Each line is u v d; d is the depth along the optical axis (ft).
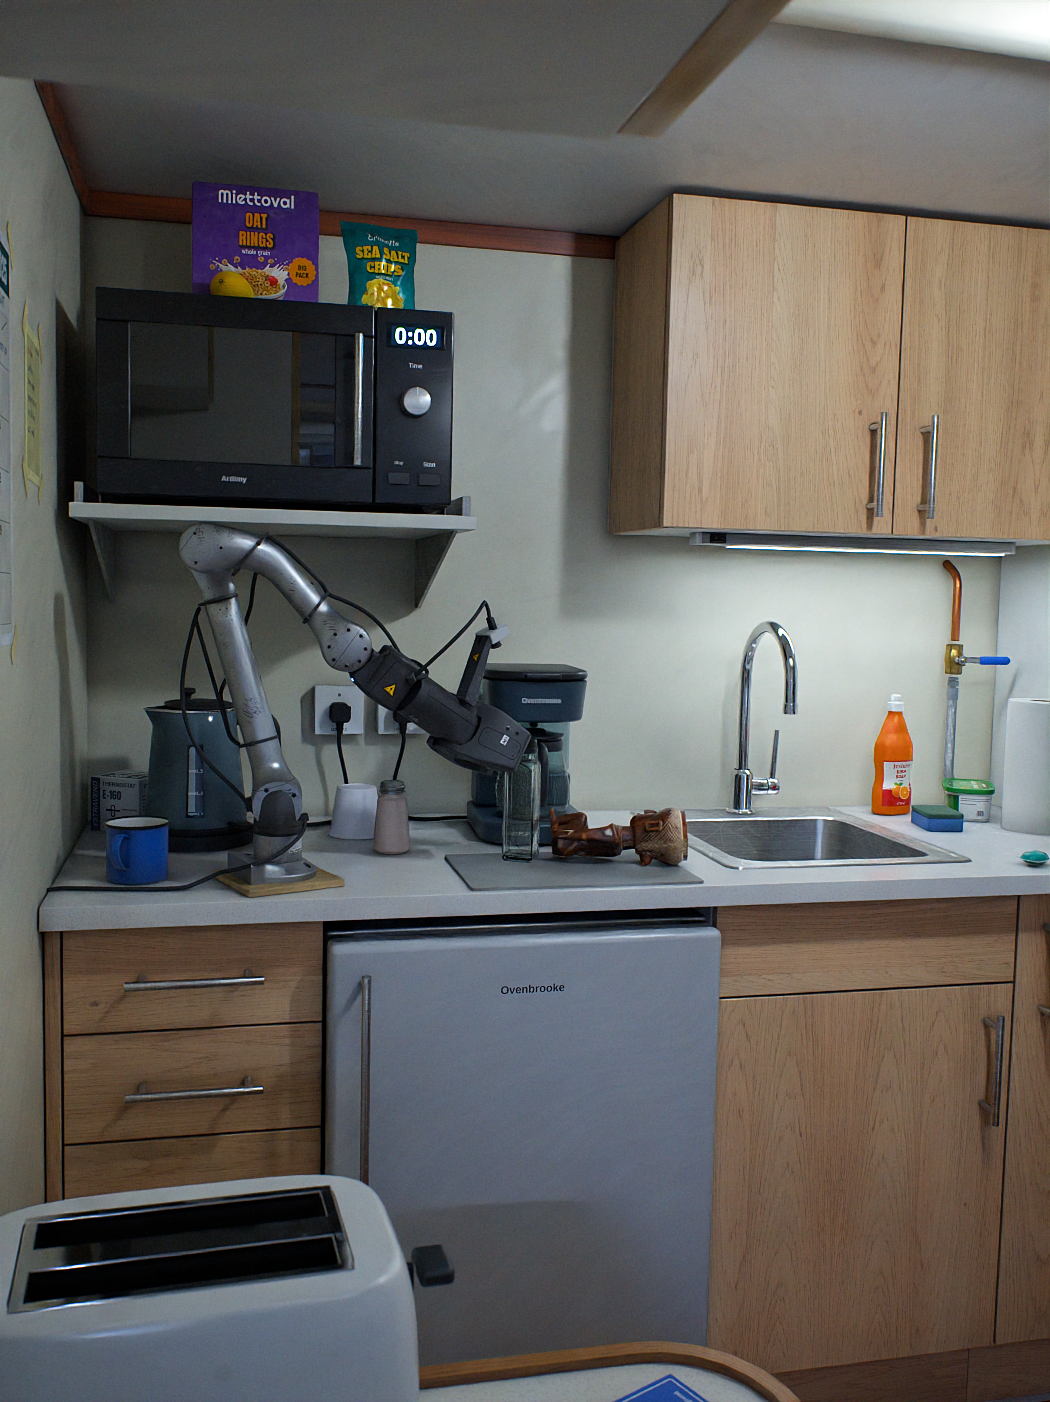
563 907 5.590
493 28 1.372
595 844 6.081
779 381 6.648
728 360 6.576
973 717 8.191
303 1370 2.208
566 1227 5.723
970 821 7.543
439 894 5.464
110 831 5.508
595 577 7.542
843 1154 6.159
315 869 5.613
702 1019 5.786
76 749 6.440
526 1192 5.666
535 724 6.697
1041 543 7.498
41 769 5.203
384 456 5.851
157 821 5.725
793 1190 6.114
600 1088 5.703
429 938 5.530
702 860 6.280
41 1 1.331
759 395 6.630
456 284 7.211
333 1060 5.421
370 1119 5.475
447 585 7.347
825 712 7.953
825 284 6.660
